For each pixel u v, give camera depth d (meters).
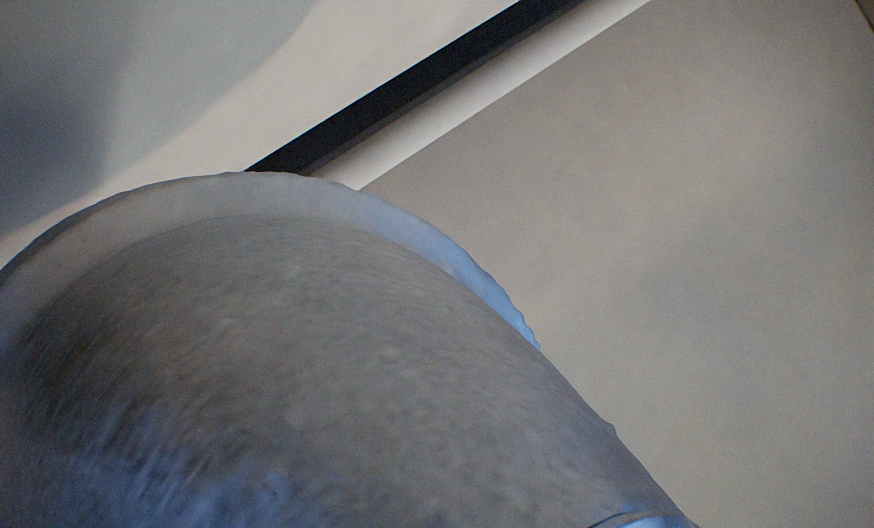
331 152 0.288
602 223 0.341
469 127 0.331
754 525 0.343
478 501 0.087
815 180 0.370
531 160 0.336
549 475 0.089
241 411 0.092
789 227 0.364
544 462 0.089
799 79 0.374
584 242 0.338
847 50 0.383
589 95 0.346
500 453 0.089
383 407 0.090
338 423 0.090
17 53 0.134
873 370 0.367
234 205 0.115
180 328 0.098
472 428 0.090
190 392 0.094
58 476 0.096
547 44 0.210
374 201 0.119
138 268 0.106
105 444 0.095
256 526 0.087
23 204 0.153
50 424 0.099
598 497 0.089
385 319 0.096
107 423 0.095
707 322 0.348
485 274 0.122
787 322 0.358
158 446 0.092
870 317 0.369
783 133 0.368
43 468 0.098
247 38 0.161
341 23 0.174
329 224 0.112
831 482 0.355
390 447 0.089
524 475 0.088
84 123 0.150
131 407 0.095
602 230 0.341
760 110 0.367
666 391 0.340
